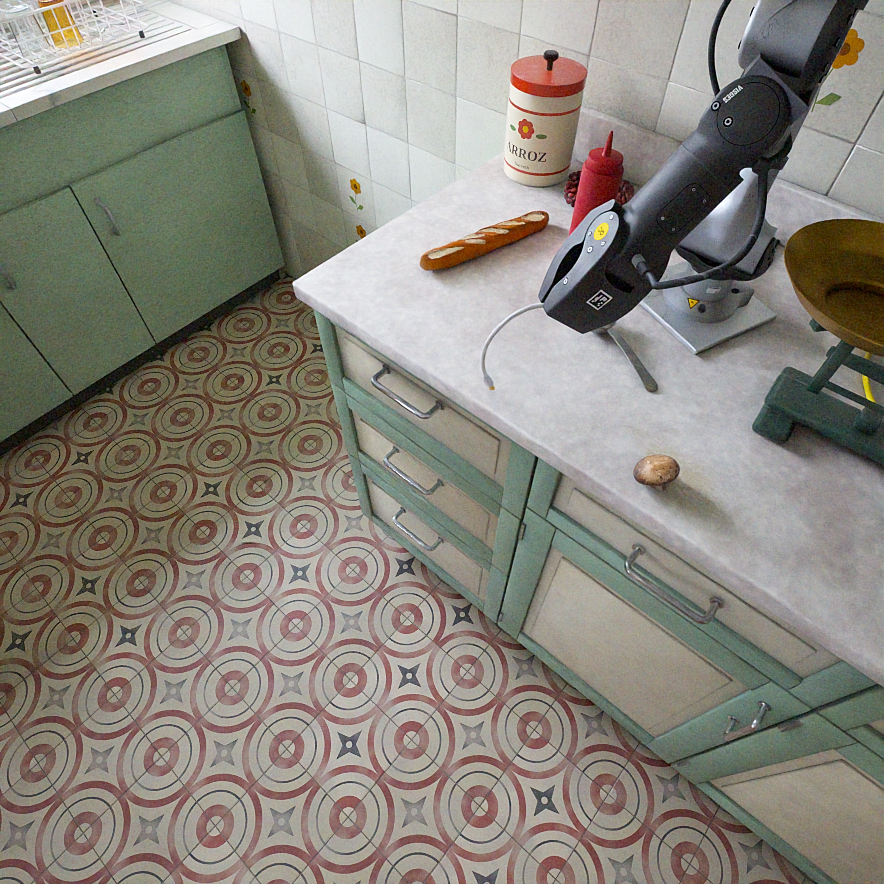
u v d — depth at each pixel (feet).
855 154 2.603
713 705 2.853
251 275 6.662
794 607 1.844
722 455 2.202
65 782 3.977
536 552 3.054
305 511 5.314
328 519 5.265
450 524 3.642
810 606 1.844
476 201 3.241
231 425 5.908
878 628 1.799
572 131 3.134
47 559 5.002
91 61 4.499
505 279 2.827
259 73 5.174
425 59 3.882
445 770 4.061
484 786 4.002
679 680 2.902
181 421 5.936
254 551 5.069
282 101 5.214
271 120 5.511
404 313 2.674
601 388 2.404
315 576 4.935
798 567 1.926
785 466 2.173
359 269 2.868
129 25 4.642
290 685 4.400
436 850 3.774
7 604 4.753
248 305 7.016
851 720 2.125
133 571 4.945
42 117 4.288
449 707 4.314
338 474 5.558
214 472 5.563
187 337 6.680
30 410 5.440
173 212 5.495
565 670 3.928
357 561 5.021
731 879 3.669
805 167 2.778
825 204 2.753
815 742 2.387
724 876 3.680
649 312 2.679
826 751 2.420
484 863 3.732
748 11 2.532
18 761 4.050
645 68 2.988
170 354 6.514
